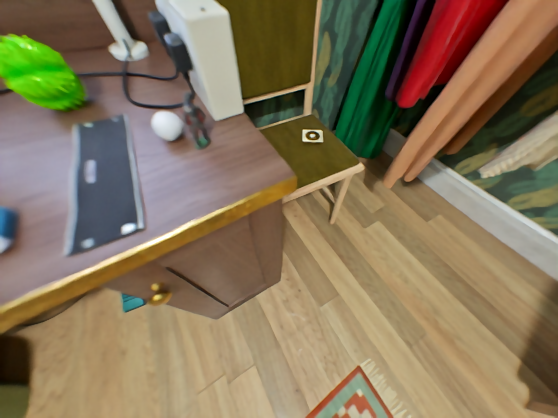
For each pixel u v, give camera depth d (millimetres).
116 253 230
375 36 708
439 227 1098
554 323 866
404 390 739
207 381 747
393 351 798
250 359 781
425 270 971
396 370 768
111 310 873
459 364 783
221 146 329
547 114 790
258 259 545
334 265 983
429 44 535
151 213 259
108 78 443
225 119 369
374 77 837
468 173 1064
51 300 222
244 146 329
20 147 322
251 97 723
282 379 750
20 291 210
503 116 880
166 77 433
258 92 706
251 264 546
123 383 748
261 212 356
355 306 884
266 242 467
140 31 530
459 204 1149
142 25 525
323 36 823
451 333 835
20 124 352
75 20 475
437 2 505
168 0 285
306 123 830
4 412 657
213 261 416
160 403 719
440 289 925
